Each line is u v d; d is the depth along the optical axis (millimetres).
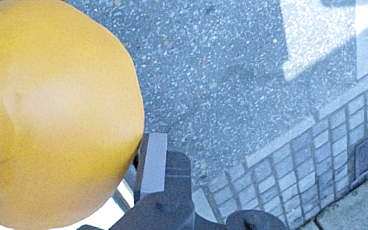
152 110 1768
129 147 133
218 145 2068
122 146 129
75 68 119
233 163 2197
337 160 2613
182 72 1721
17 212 124
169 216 102
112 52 129
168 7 1527
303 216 2854
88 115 120
